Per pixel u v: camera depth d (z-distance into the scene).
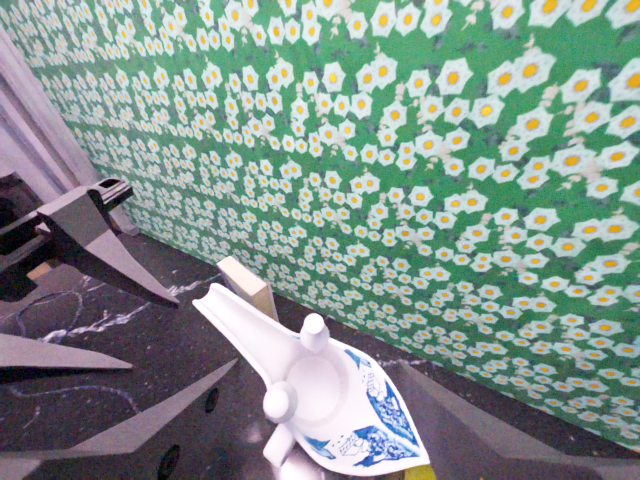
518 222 0.226
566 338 0.273
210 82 0.303
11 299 0.117
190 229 0.593
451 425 0.071
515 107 0.180
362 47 0.205
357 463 0.089
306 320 0.100
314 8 0.205
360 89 0.225
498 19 0.159
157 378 0.420
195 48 0.284
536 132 0.183
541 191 0.203
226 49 0.266
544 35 0.153
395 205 0.280
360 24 0.196
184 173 0.457
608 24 0.138
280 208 0.382
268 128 0.302
